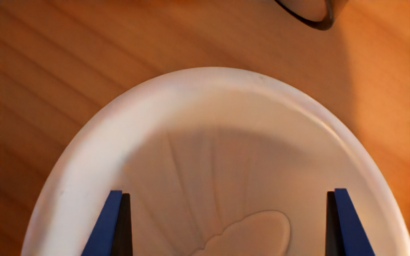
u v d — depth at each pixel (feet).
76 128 1.071
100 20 1.074
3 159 1.065
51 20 1.071
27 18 1.069
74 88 1.071
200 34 1.081
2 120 1.065
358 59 1.092
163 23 1.079
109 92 1.074
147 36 1.077
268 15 1.086
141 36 1.077
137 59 1.076
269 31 1.086
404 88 1.095
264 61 1.085
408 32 1.097
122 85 1.075
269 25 1.086
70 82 1.071
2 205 1.064
